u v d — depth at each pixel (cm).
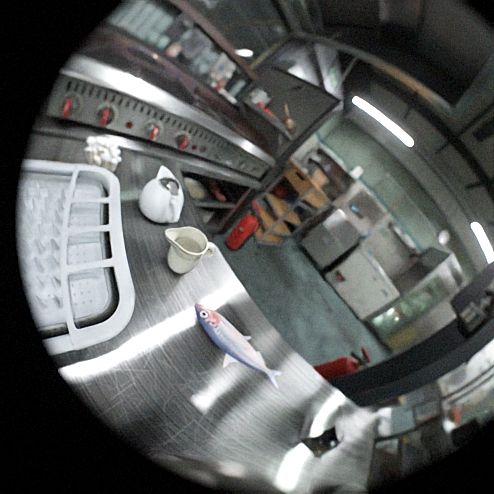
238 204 116.7
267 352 26.6
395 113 250.8
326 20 64.3
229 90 111.9
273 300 130.4
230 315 27.8
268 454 7.3
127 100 21.6
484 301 26.0
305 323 136.0
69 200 7.7
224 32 147.5
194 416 8.4
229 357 19.5
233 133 63.1
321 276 247.2
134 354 9.7
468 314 28.7
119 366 6.7
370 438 14.5
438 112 153.4
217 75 88.4
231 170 86.4
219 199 101.4
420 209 243.0
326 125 268.9
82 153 14.0
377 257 278.0
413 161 245.8
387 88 186.3
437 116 161.1
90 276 8.8
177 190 28.2
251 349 23.0
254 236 184.0
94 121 16.4
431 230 234.9
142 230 23.5
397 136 253.9
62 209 7.0
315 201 177.0
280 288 150.4
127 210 22.3
